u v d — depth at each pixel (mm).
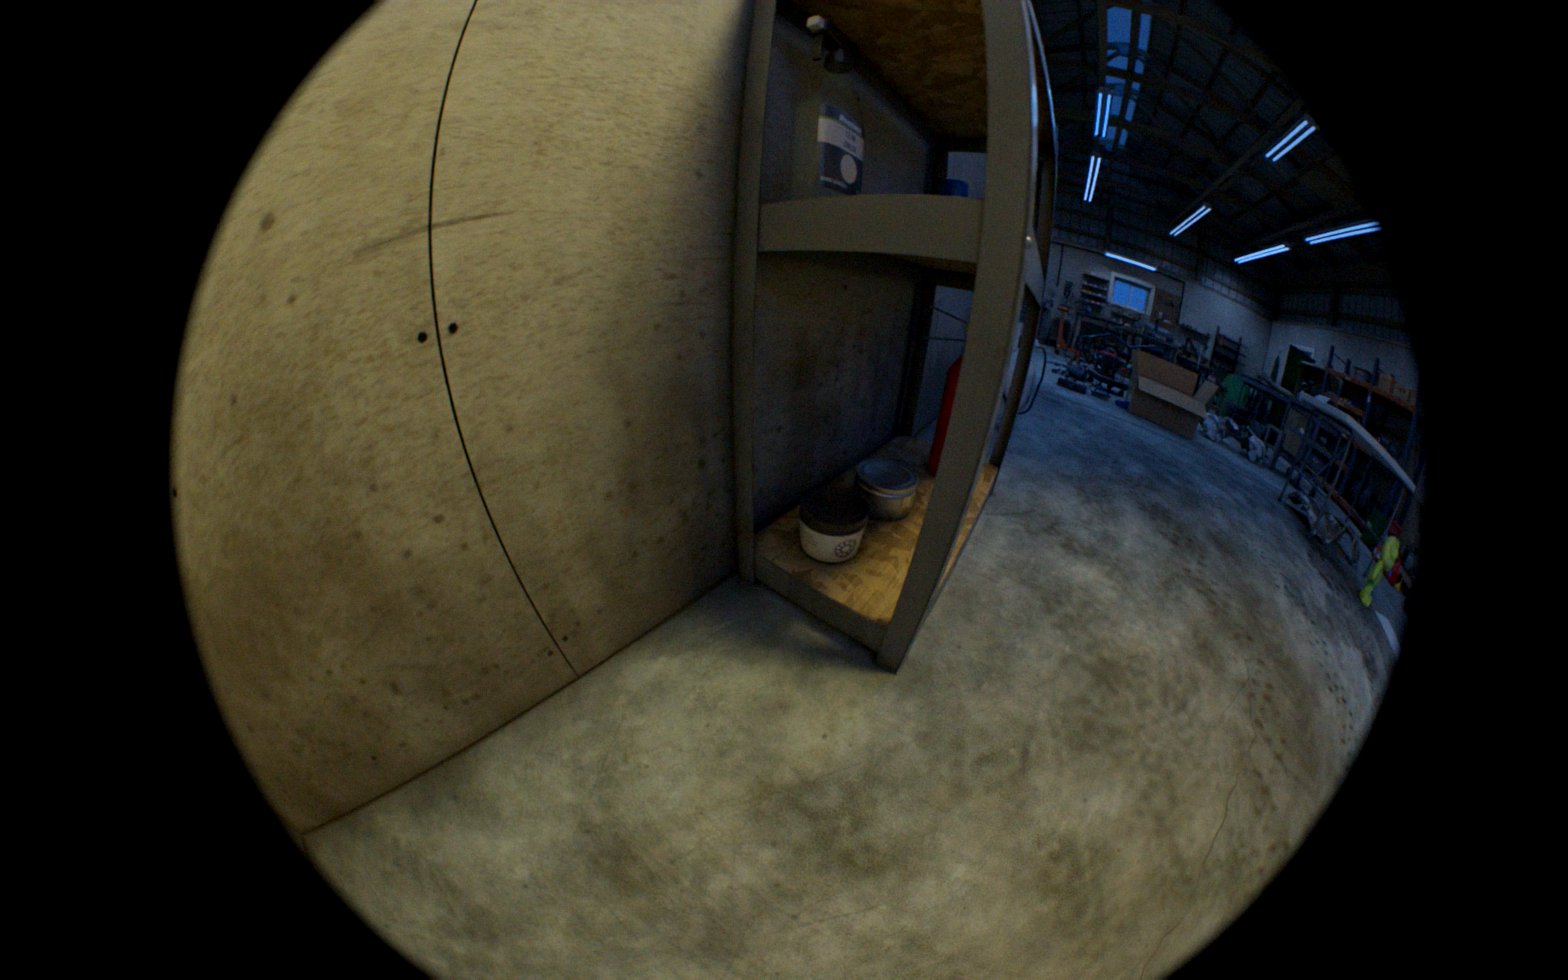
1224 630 420
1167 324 4817
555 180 210
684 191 313
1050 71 2485
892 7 222
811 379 631
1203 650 399
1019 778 310
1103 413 1950
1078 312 5641
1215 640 408
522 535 306
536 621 339
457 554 248
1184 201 2959
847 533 533
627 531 421
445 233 158
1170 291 4515
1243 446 1802
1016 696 423
